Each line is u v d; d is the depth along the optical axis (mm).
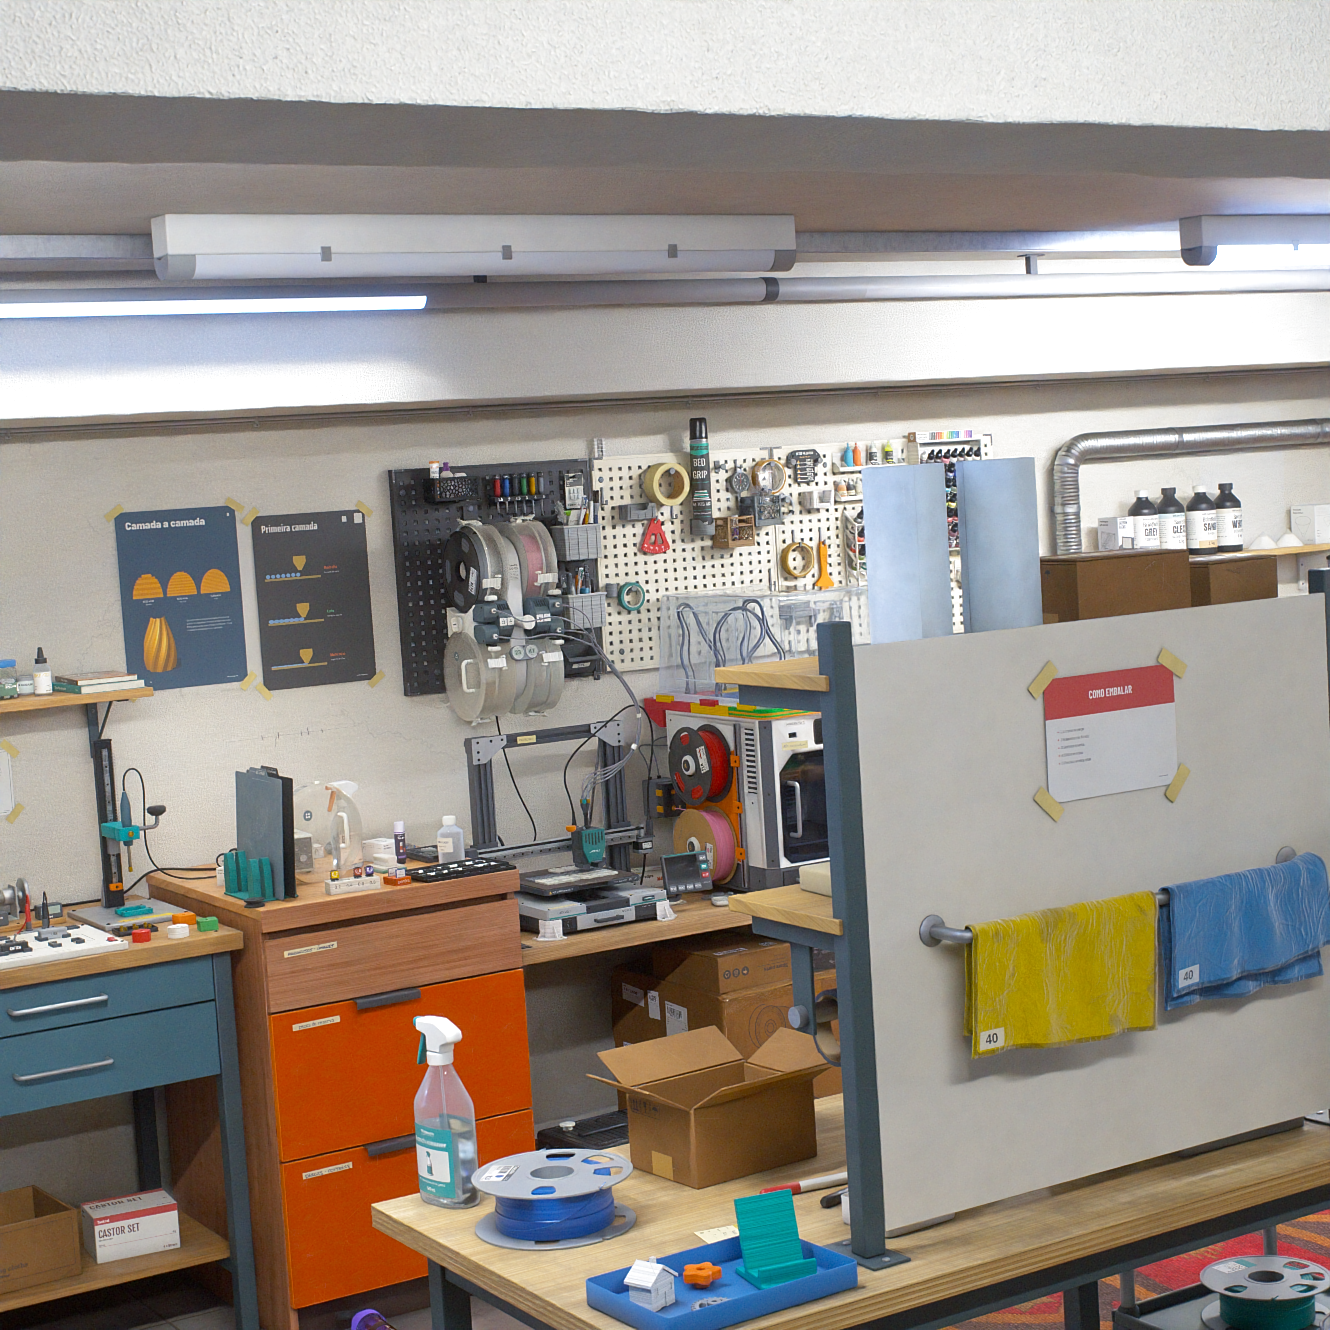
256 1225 5238
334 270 4249
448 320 5466
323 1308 5196
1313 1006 3148
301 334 5278
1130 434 7109
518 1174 2983
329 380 5318
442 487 5922
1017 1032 2790
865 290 5887
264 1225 5197
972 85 1853
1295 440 7482
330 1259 5145
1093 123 1926
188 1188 5588
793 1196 3038
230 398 5198
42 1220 5038
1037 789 2881
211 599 5701
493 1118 5341
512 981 5352
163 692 5652
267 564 5773
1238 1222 3049
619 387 5712
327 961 5112
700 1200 3045
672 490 6350
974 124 1875
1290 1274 3716
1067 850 2911
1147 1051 2994
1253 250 5423
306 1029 5093
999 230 5408
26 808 5490
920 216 4959
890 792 2764
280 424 5779
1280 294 6862
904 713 2770
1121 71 1933
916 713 2779
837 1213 2960
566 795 6243
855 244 5220
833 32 1782
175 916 5188
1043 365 6408
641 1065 3247
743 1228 2732
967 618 2981
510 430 6111
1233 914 2962
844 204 4619
